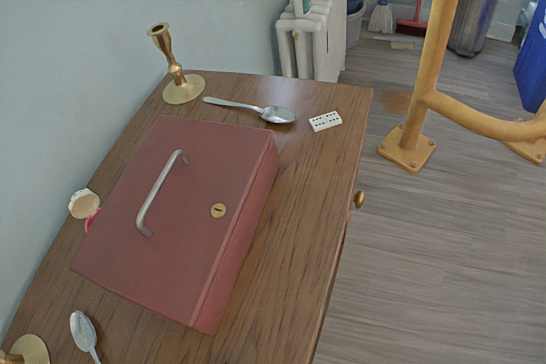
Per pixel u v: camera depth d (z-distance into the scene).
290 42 1.215
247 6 0.964
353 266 1.186
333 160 0.449
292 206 0.416
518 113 1.505
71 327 0.341
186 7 0.673
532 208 1.191
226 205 0.339
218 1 0.794
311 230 0.393
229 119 0.522
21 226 0.394
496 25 1.840
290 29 1.087
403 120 1.567
